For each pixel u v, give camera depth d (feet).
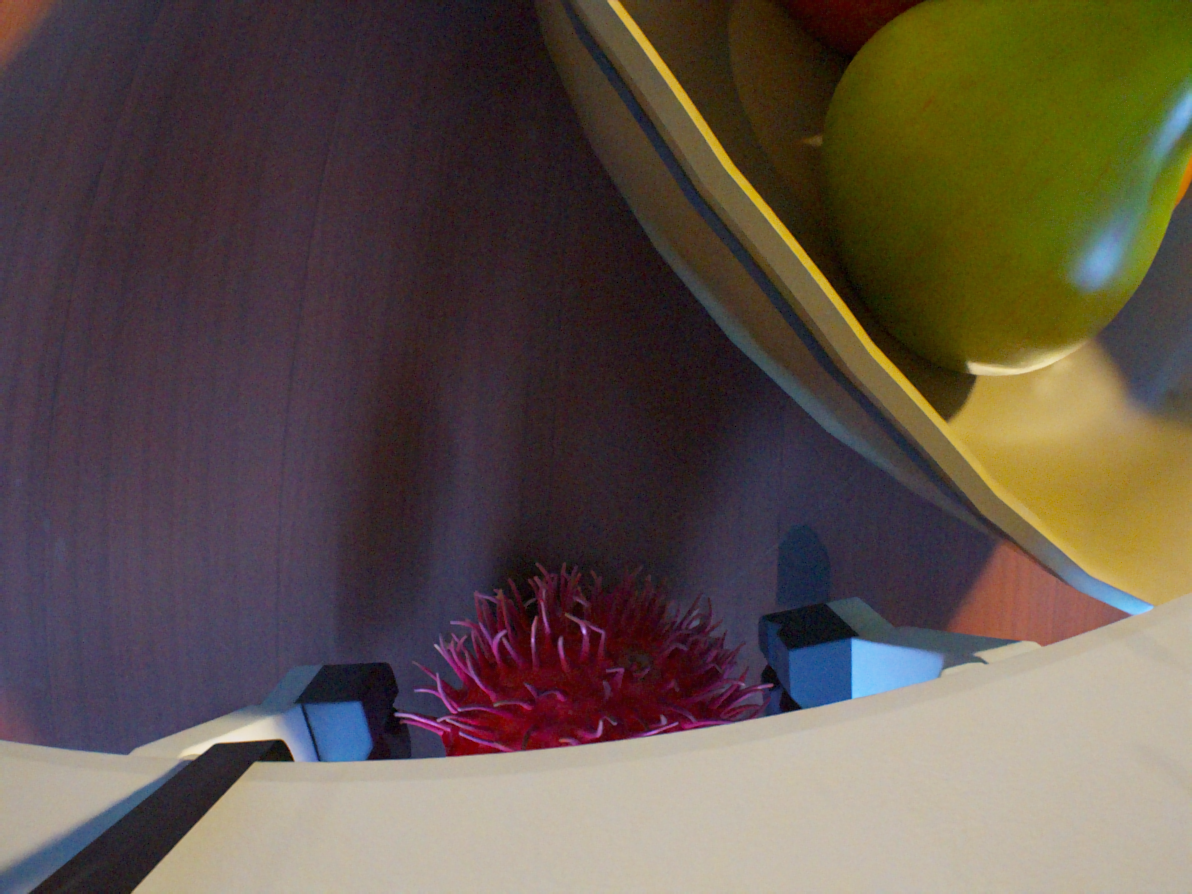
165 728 0.347
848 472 0.490
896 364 0.434
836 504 0.485
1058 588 0.556
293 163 0.393
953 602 0.513
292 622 0.377
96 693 0.335
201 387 0.370
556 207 0.441
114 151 0.356
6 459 0.327
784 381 0.313
